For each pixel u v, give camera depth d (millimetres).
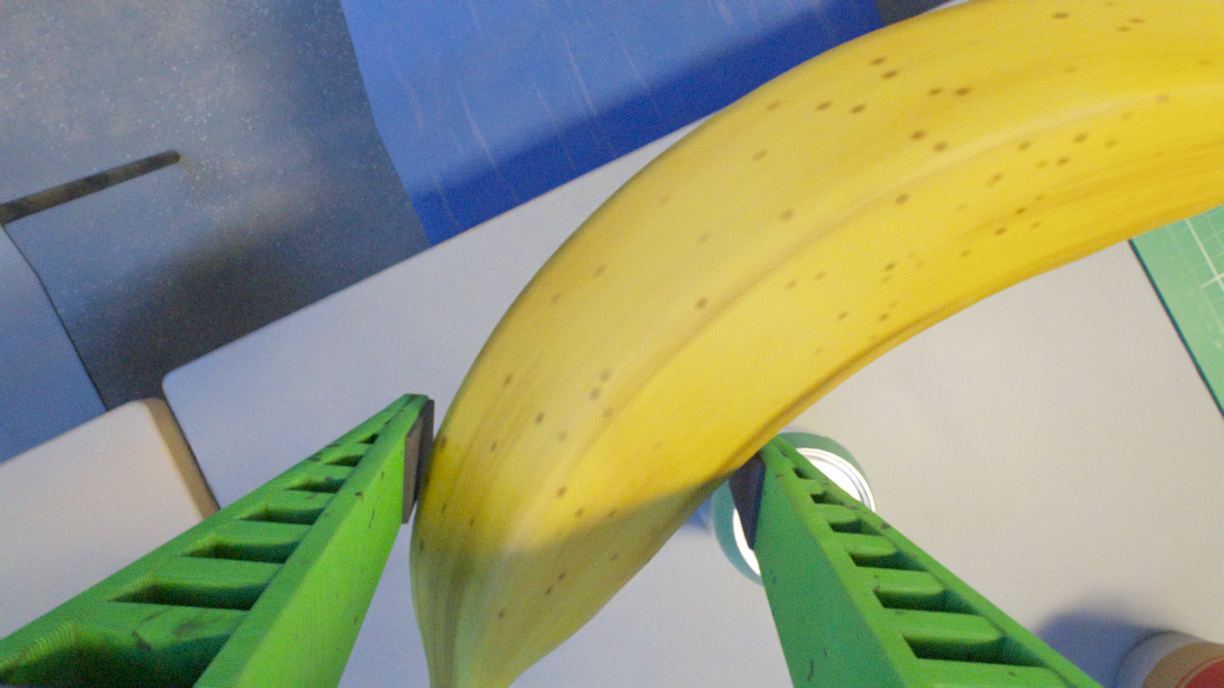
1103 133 108
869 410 451
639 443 115
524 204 447
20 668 66
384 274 445
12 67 1156
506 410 119
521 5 738
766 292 110
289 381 443
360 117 1168
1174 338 456
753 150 114
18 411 713
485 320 446
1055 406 454
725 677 450
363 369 444
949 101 109
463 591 122
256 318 1165
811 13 730
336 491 106
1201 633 456
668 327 110
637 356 111
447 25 733
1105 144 109
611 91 734
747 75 732
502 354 121
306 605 80
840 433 451
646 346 110
